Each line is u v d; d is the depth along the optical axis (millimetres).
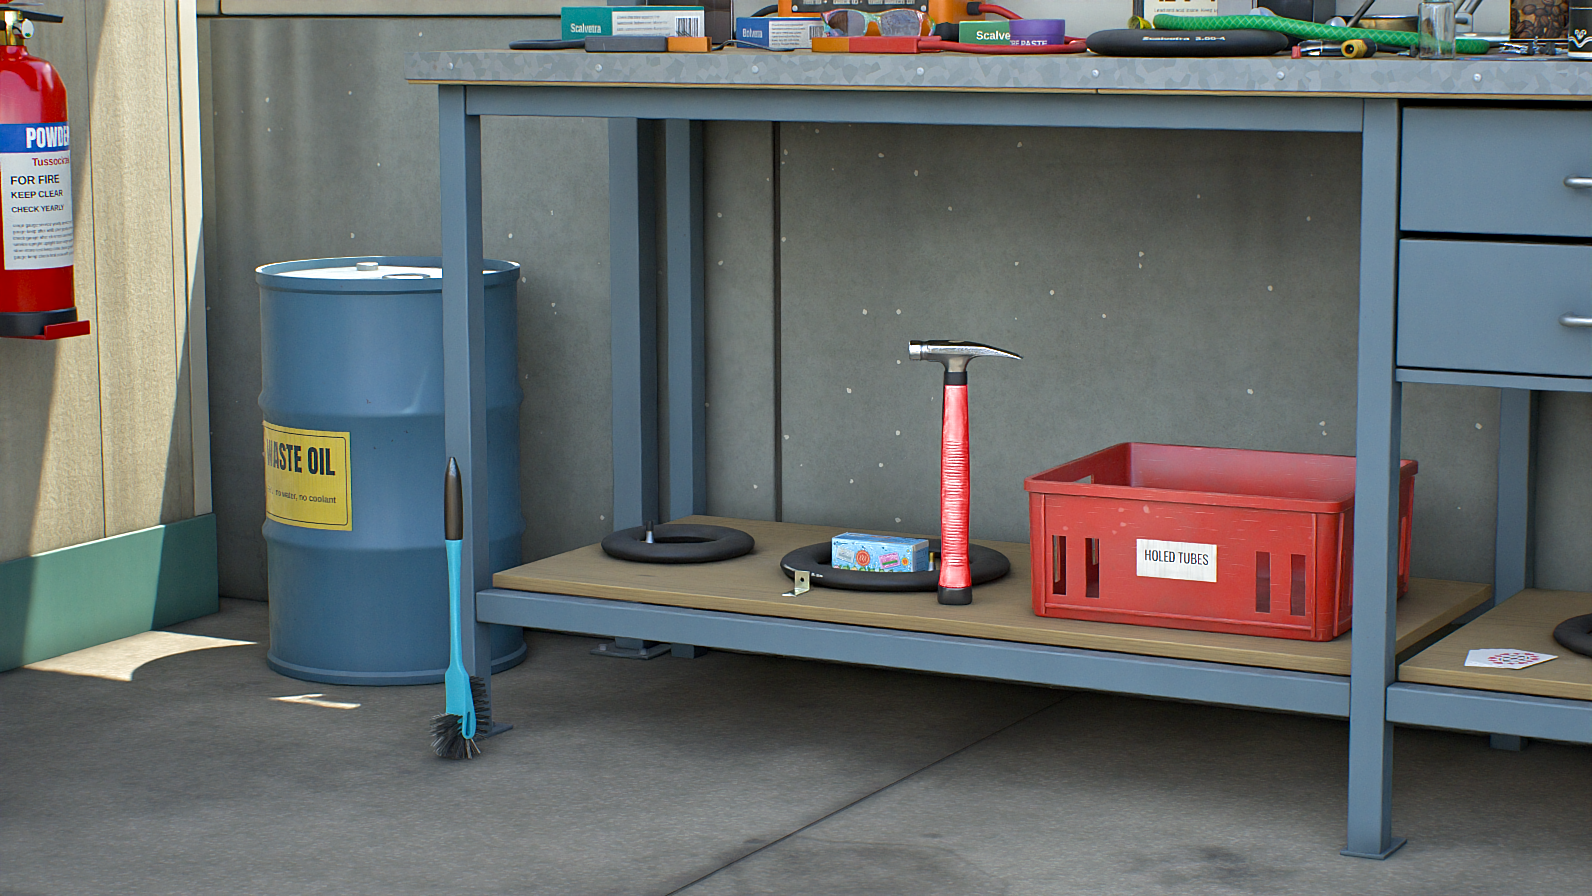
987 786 3936
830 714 4325
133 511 4868
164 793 3921
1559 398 4079
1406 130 3486
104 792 3927
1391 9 4085
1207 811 3814
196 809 3845
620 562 4267
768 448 4646
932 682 4518
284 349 4498
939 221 4465
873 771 4013
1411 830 3725
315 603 4521
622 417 4672
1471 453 4144
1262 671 3663
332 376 4456
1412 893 3469
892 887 3501
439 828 3753
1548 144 3413
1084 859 3609
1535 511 4113
